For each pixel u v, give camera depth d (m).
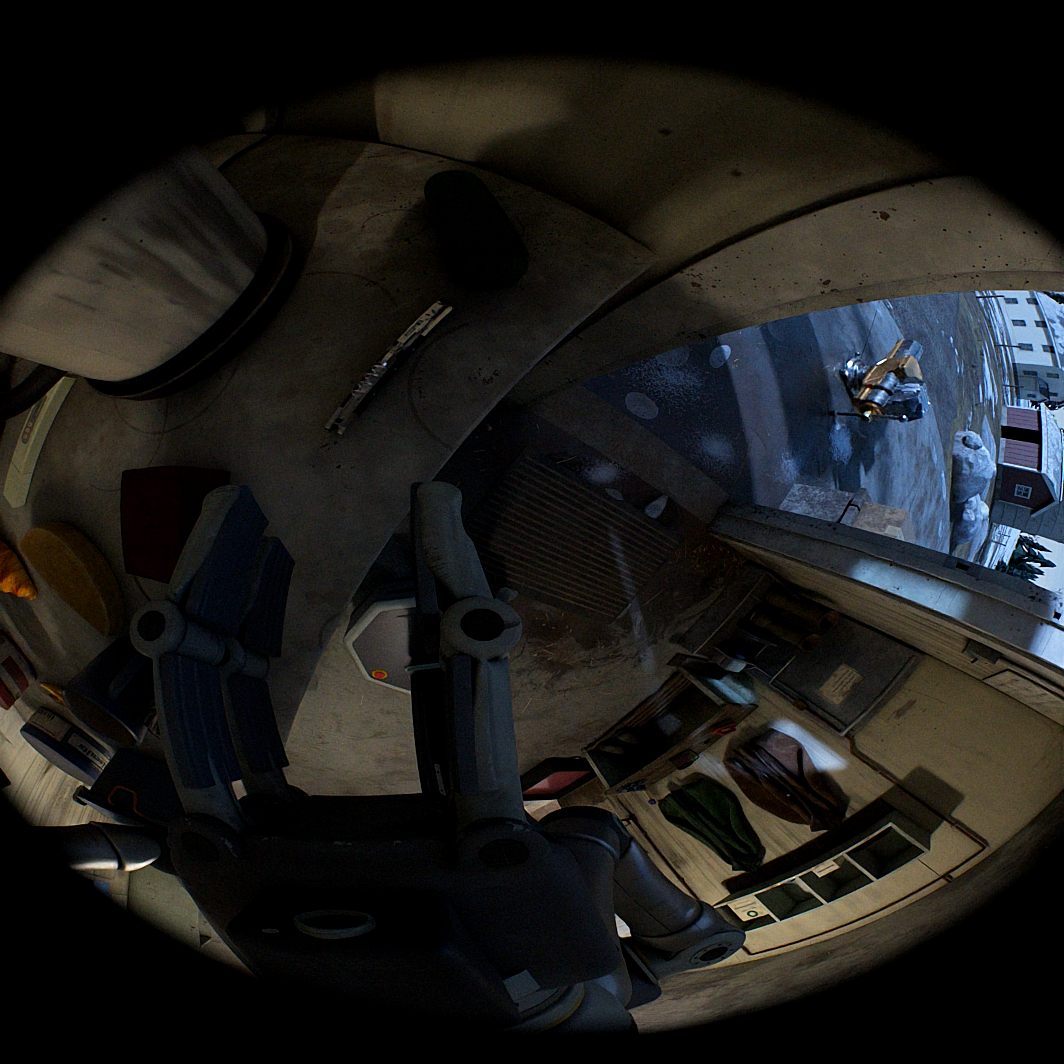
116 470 0.111
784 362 1.272
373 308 0.142
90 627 0.121
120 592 0.133
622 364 0.445
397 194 0.094
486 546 1.163
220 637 0.057
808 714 1.281
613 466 1.206
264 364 0.133
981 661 0.450
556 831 0.173
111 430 0.098
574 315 0.181
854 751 0.966
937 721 0.735
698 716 1.796
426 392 0.176
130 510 0.095
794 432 1.446
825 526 0.985
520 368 0.187
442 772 0.563
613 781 1.596
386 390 0.168
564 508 1.203
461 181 0.080
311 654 0.211
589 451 1.155
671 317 0.263
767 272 0.143
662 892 0.152
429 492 0.083
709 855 0.978
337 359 0.150
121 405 0.095
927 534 2.984
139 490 0.095
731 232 0.123
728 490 1.426
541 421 1.063
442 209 0.095
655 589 1.498
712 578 1.602
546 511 1.184
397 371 0.165
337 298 0.130
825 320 1.256
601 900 0.077
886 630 1.151
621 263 0.169
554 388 0.650
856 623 1.378
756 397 1.293
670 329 0.286
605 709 1.766
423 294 0.147
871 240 0.061
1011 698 0.475
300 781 1.322
